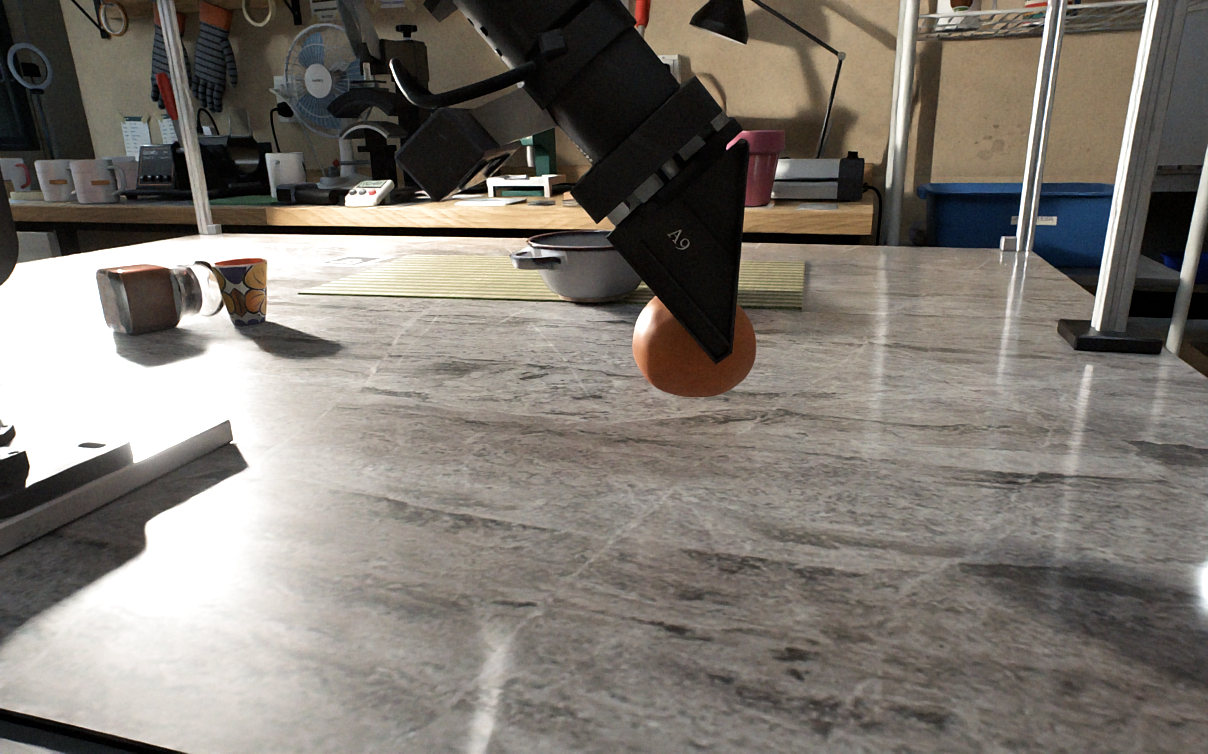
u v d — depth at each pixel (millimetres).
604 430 470
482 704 246
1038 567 314
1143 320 3105
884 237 1802
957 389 528
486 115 363
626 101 346
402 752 228
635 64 346
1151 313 4219
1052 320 705
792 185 1457
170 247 1328
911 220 1831
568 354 632
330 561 332
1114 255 601
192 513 377
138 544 349
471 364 611
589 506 376
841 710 240
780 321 723
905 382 544
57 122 5145
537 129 366
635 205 361
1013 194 1389
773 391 532
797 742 228
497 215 1452
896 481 394
